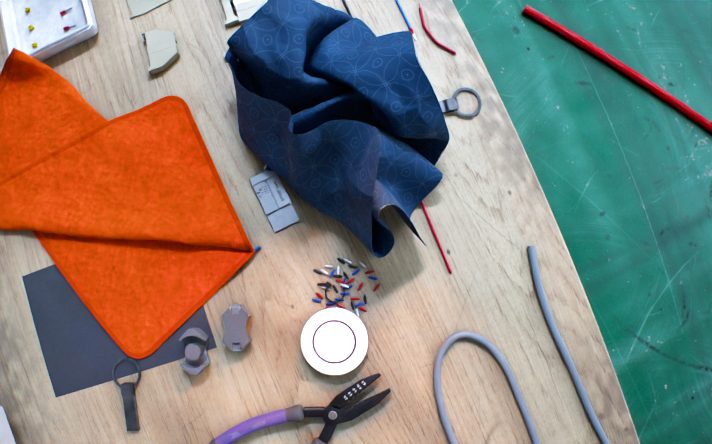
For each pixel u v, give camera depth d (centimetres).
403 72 38.8
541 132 139.8
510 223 46.1
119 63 48.2
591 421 43.4
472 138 47.1
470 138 47.1
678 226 136.4
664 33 144.0
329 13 44.3
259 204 46.4
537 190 46.5
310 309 45.2
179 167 46.3
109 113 47.6
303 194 43.0
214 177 46.5
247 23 40.5
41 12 48.6
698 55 143.2
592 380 44.3
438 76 47.9
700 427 128.9
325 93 43.6
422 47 48.3
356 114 45.9
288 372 44.5
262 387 44.4
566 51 143.0
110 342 44.8
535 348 44.7
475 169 46.8
